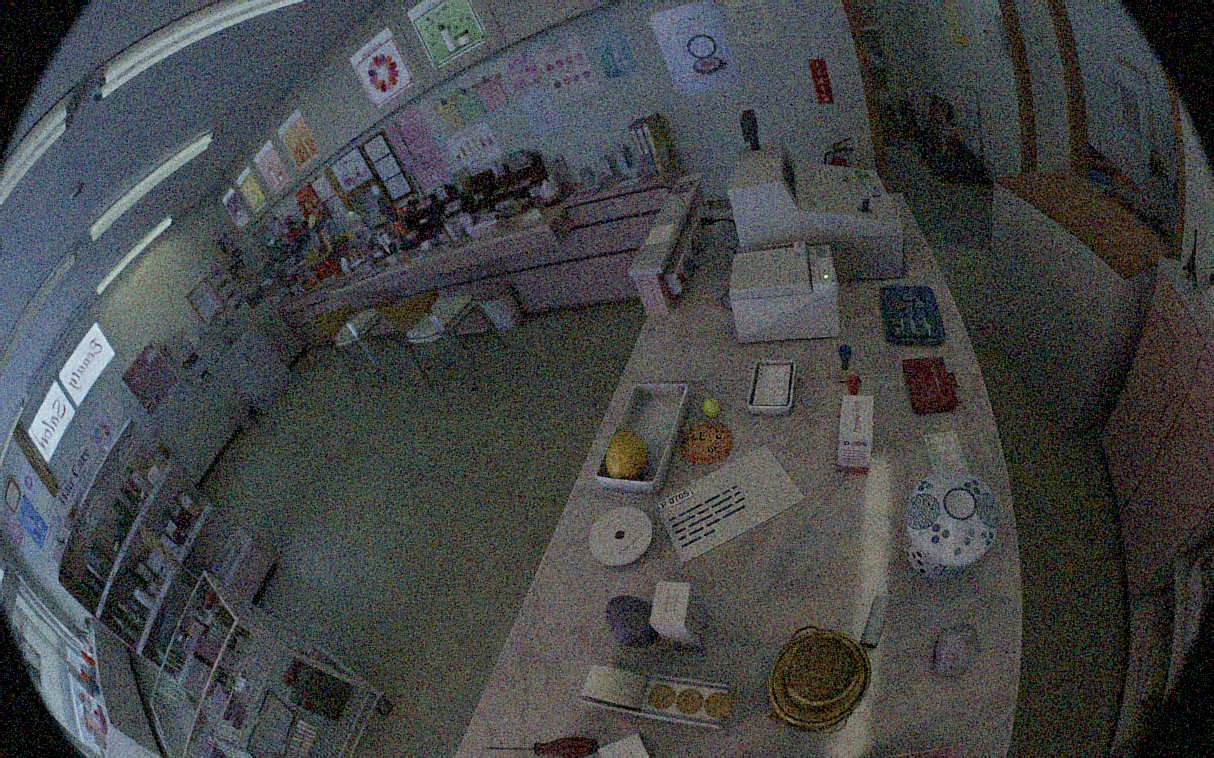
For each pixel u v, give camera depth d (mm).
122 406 2706
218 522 2072
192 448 3535
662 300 954
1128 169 1260
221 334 3910
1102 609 609
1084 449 1022
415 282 3409
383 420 2957
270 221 3855
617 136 2438
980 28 1541
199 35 722
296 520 2482
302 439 3275
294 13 1255
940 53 2534
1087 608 662
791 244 833
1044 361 1195
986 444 480
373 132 2843
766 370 728
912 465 518
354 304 3915
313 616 1830
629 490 661
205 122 1690
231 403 4042
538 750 403
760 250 868
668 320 961
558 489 1958
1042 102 1185
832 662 293
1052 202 954
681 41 1899
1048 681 605
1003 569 359
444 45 2047
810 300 705
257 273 4255
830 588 455
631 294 2838
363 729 1198
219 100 1571
